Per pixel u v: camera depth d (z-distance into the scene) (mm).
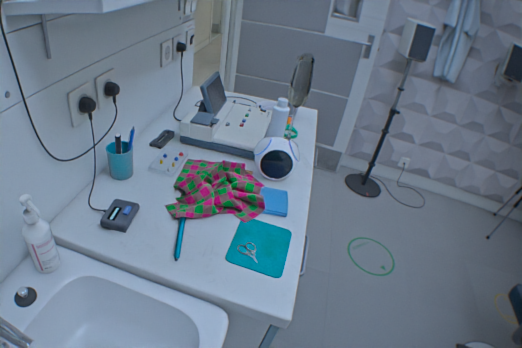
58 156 716
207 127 944
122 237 713
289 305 574
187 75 1346
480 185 1994
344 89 2045
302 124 1146
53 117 663
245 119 1041
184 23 1158
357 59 1887
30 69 561
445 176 2117
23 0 439
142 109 1043
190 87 1415
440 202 2171
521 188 1722
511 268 1616
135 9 823
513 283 1521
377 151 2101
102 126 852
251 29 2107
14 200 623
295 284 610
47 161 686
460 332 1336
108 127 881
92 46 708
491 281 1558
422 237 1887
